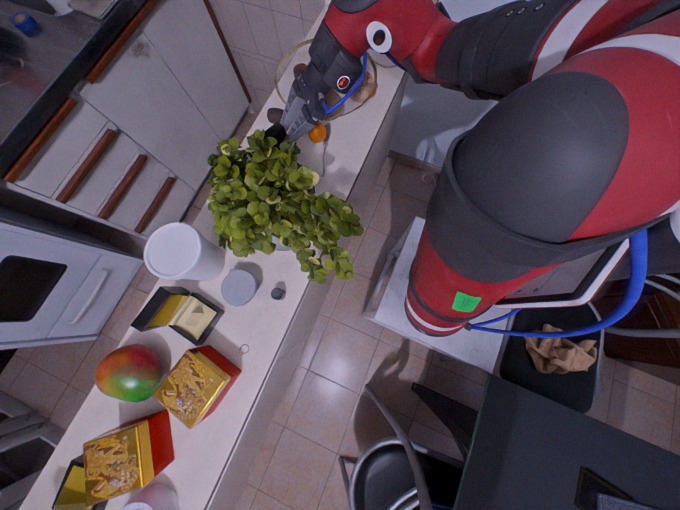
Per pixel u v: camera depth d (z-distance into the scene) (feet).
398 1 1.118
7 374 4.509
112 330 4.643
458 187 0.488
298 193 1.301
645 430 4.004
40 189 2.736
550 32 0.696
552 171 0.354
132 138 3.428
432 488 2.649
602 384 4.182
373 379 4.307
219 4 3.694
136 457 1.357
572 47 0.646
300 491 3.945
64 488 1.484
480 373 4.279
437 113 3.914
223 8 3.727
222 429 1.612
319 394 4.276
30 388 4.440
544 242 0.411
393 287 2.719
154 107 3.543
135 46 3.051
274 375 2.504
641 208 0.365
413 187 5.168
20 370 4.520
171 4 3.246
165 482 1.550
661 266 0.861
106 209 3.382
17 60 2.539
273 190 1.430
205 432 1.611
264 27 3.745
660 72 0.313
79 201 3.123
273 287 1.827
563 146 0.338
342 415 4.187
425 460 2.730
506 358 2.974
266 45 4.018
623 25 0.553
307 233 1.365
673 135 0.312
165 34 3.315
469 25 0.998
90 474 1.344
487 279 0.562
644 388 4.149
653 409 4.072
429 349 4.397
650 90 0.311
